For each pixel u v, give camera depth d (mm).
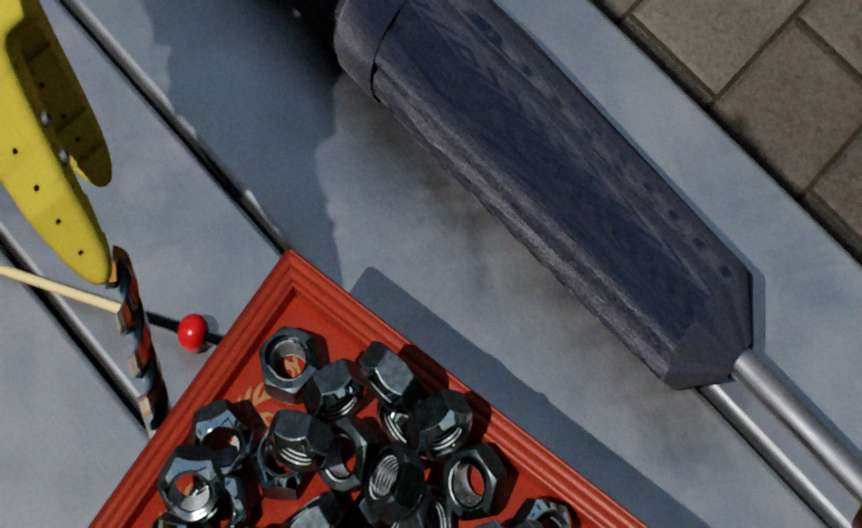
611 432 675
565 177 664
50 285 698
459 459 585
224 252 708
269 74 740
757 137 1549
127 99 736
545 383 684
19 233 713
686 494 665
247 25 749
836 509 662
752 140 1548
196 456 571
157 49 745
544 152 667
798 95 1565
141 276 704
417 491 570
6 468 673
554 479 592
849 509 662
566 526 580
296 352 615
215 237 710
